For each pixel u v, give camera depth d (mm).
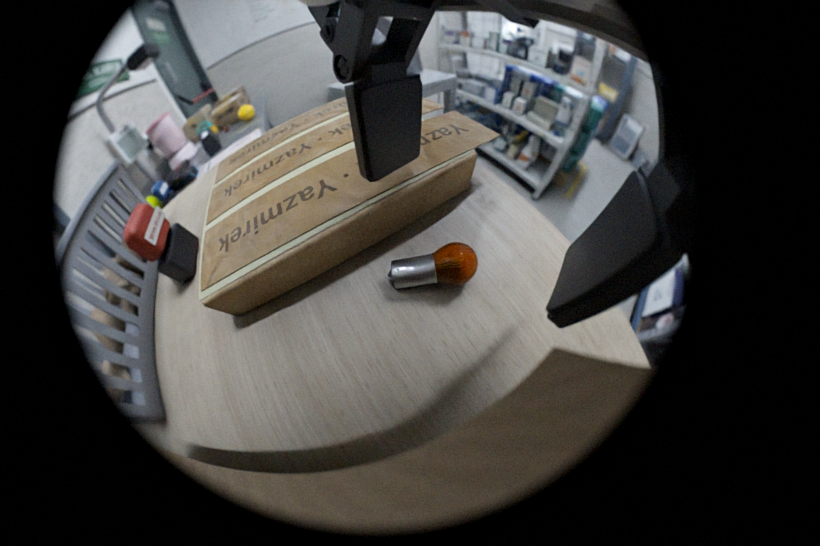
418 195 102
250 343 87
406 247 113
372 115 57
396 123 66
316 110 183
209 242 95
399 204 99
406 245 114
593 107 543
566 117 608
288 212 97
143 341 66
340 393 69
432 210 126
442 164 100
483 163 1321
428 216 123
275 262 83
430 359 74
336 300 100
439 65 1139
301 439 51
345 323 92
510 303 81
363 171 75
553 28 1103
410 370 72
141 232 75
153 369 59
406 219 113
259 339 89
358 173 105
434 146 110
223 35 942
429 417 56
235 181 130
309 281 109
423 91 542
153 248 86
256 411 60
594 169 1091
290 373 76
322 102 2081
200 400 57
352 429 56
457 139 112
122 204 116
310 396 68
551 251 91
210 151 399
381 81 53
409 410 60
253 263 82
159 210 101
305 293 105
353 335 87
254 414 58
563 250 88
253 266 81
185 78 751
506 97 891
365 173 74
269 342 88
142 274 127
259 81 1515
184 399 54
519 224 107
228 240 93
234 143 417
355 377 74
